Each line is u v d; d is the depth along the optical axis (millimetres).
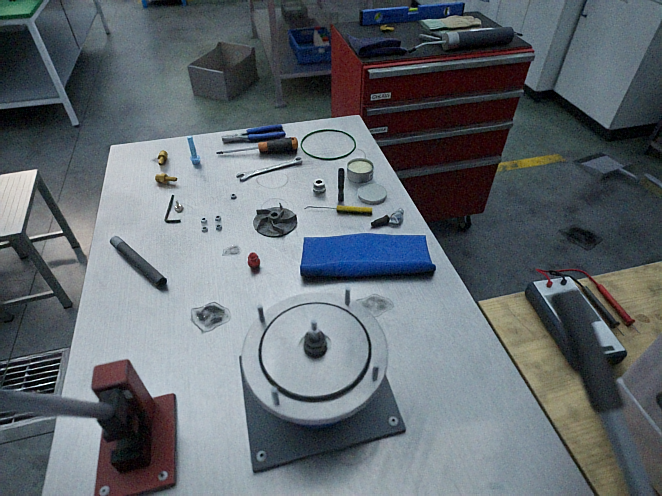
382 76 1482
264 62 3777
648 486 332
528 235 2215
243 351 579
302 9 3979
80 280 1988
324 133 1223
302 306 625
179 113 3118
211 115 3098
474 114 1719
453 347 728
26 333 1783
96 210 2343
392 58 1508
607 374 350
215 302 793
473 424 636
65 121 3029
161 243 904
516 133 2937
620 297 806
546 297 758
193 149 1085
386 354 576
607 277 841
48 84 2928
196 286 821
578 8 2808
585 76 2873
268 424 624
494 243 2172
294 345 579
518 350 725
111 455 558
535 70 3119
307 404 527
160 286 813
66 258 2087
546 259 2095
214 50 3429
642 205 2392
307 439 610
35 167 2629
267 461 588
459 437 622
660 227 2263
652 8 2359
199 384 679
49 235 2056
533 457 603
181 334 745
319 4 4159
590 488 576
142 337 740
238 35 4245
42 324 1815
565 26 2872
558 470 591
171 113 3117
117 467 563
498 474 587
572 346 366
